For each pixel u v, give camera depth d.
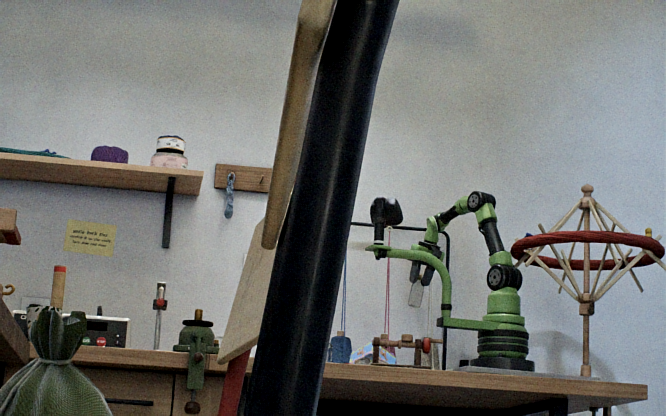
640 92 4.310
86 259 3.885
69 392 1.164
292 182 0.689
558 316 4.093
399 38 4.208
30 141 3.933
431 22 4.239
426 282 3.854
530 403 3.615
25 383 1.162
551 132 4.226
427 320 4.019
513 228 4.132
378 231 3.462
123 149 3.976
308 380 0.404
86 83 4.002
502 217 4.134
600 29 4.336
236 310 1.411
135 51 4.050
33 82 3.974
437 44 4.226
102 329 3.440
